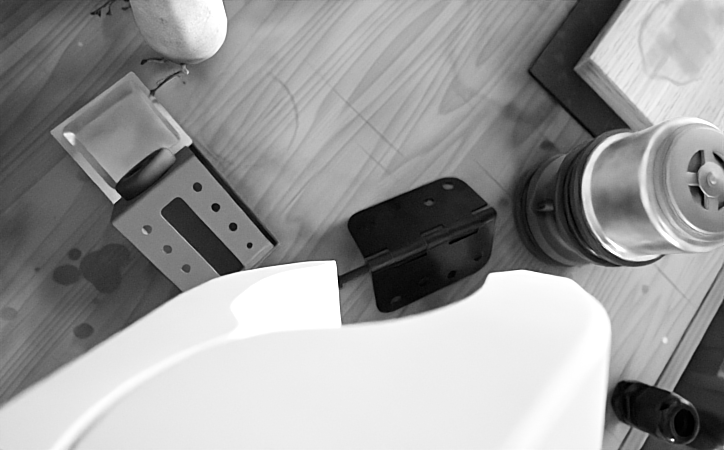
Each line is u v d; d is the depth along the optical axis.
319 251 0.283
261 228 0.272
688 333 0.339
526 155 0.323
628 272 0.333
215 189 0.212
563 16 0.341
